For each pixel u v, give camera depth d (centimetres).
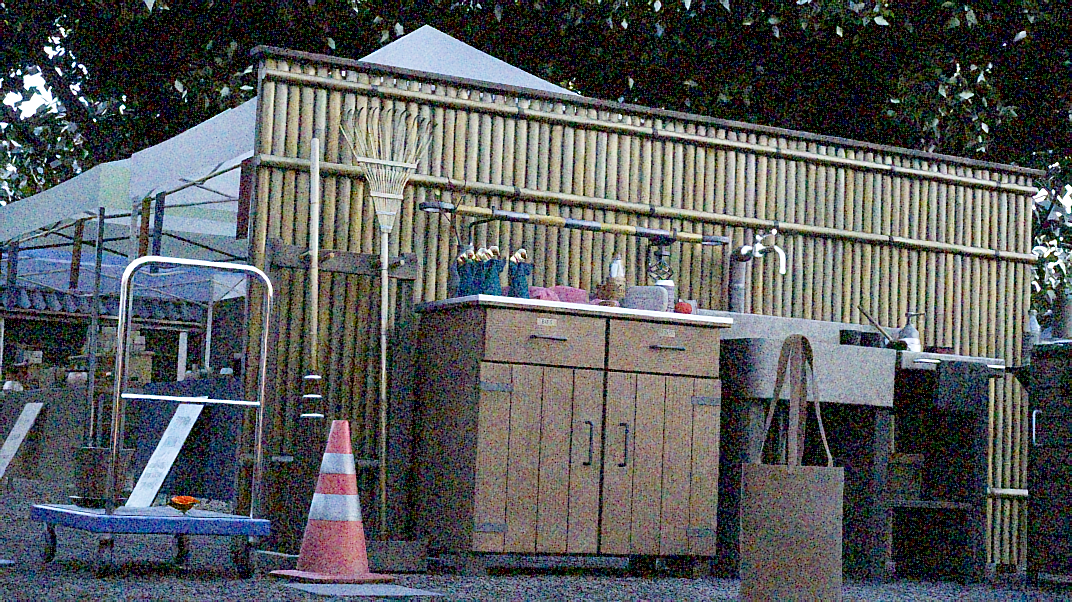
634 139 632.5
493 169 604.4
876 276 682.4
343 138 578.2
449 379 555.2
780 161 663.5
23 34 2681.9
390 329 582.1
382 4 2335.1
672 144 640.4
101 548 461.8
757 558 378.9
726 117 2394.1
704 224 645.5
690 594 494.5
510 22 2450.5
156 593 425.0
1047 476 631.2
